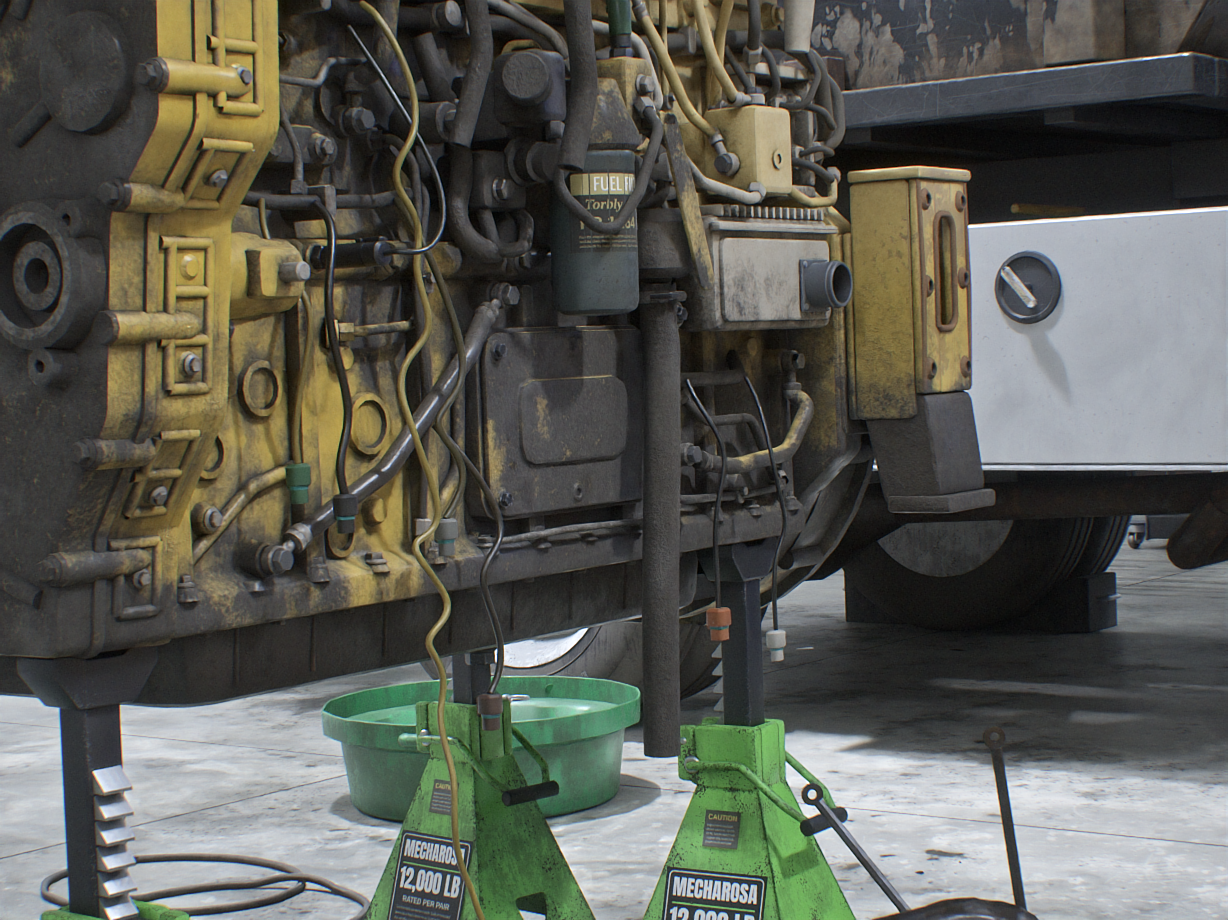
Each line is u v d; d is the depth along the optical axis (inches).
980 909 99.87
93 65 72.75
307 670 92.20
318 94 89.10
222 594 82.86
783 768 114.48
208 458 83.32
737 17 111.58
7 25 75.88
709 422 104.94
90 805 79.14
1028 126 189.11
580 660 193.25
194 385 77.00
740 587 112.97
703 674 201.41
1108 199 192.92
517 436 96.19
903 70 172.02
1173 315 158.79
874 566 259.38
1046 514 215.58
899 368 112.43
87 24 72.85
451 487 93.94
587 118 91.90
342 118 89.61
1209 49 162.67
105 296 74.08
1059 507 214.20
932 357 112.48
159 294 75.61
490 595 101.45
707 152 106.74
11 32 75.79
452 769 88.00
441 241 94.95
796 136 114.50
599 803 165.54
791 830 113.60
